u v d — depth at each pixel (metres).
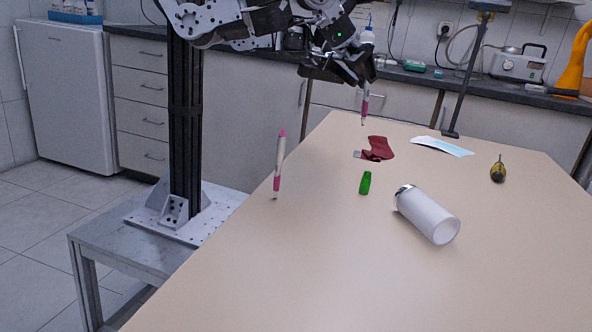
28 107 2.097
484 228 0.692
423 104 1.430
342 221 0.651
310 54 0.738
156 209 1.015
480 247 0.627
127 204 1.043
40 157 2.251
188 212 0.975
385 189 0.800
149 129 1.897
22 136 2.104
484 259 0.595
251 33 0.871
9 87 1.963
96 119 1.933
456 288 0.518
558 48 1.738
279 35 0.865
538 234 0.697
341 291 0.483
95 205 1.849
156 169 1.982
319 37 0.841
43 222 1.662
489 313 0.478
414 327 0.440
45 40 1.847
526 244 0.656
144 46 1.725
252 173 1.797
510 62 1.630
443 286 0.518
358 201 0.730
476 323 0.458
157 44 1.699
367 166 0.913
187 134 0.883
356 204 0.717
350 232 0.620
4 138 2.003
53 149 2.124
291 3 2.052
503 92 1.307
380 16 1.933
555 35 1.722
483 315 0.473
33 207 1.761
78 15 1.899
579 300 0.525
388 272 0.533
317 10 0.599
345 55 0.676
